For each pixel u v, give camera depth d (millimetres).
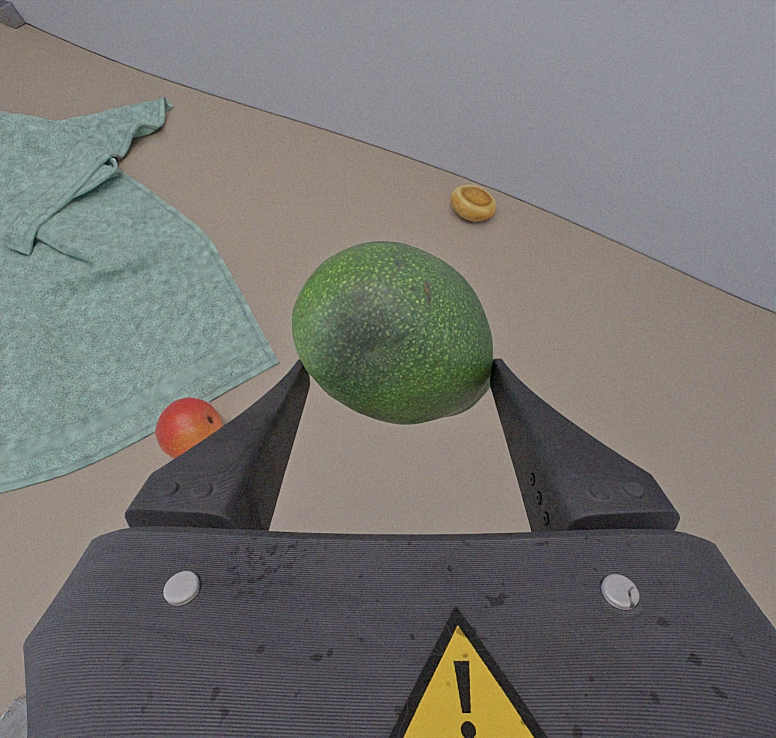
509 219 647
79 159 582
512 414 123
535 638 53
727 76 413
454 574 62
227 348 511
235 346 513
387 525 452
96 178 573
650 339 584
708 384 564
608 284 616
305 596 59
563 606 56
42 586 392
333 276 114
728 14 379
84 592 60
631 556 63
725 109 436
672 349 581
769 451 531
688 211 553
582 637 52
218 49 625
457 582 61
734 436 535
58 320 496
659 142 492
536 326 571
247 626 55
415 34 498
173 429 400
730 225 544
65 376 464
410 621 56
